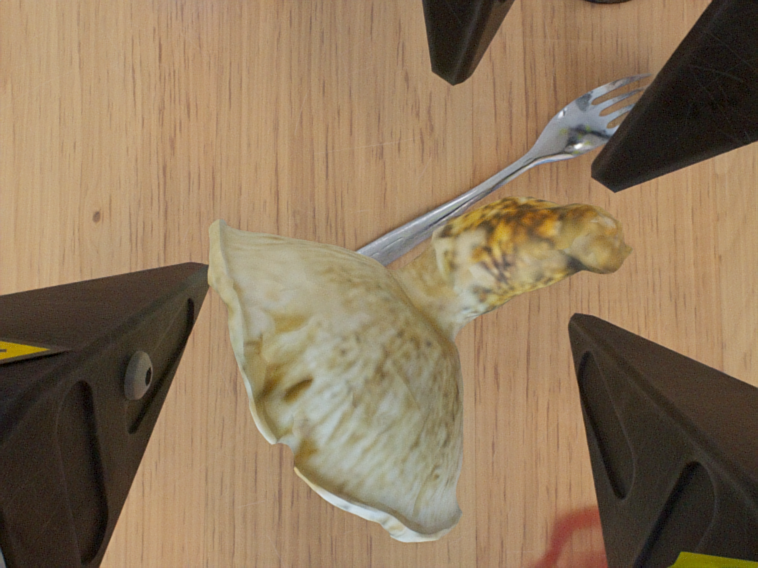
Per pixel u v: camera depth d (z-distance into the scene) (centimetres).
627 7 29.4
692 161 6.1
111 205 30.2
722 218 28.2
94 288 8.3
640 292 28.2
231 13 30.7
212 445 28.8
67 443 6.1
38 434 5.4
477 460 28.0
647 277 28.2
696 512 6.1
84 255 30.0
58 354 6.0
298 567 28.0
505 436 28.0
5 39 31.3
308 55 30.2
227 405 28.9
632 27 29.3
